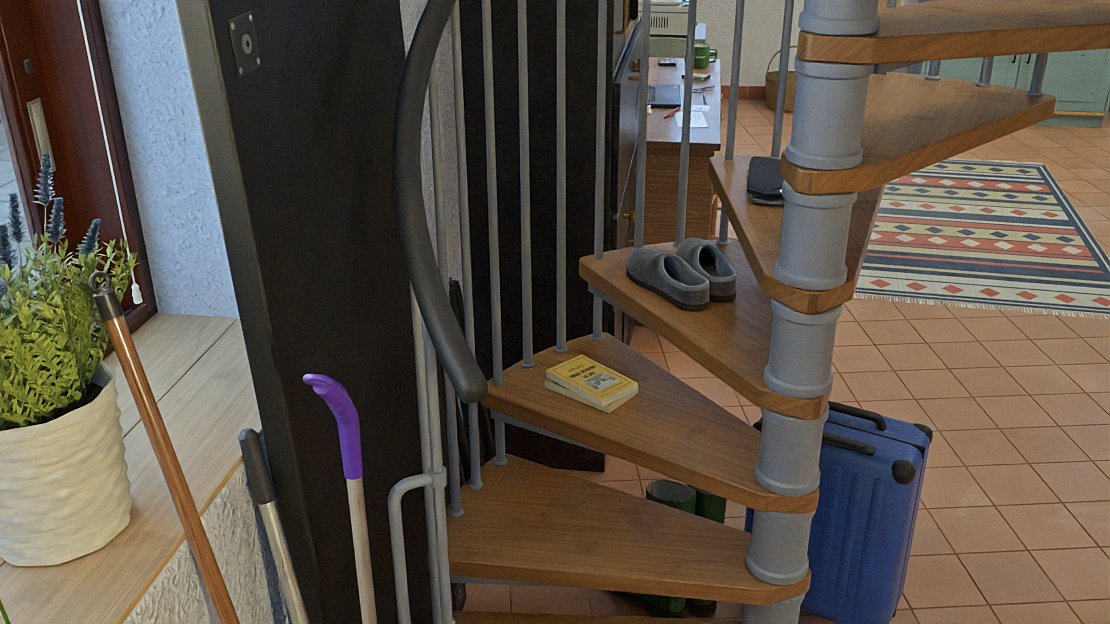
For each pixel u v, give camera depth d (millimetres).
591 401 2213
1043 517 2909
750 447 2083
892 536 2285
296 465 1528
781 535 1979
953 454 3196
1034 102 2040
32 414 1214
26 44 1699
